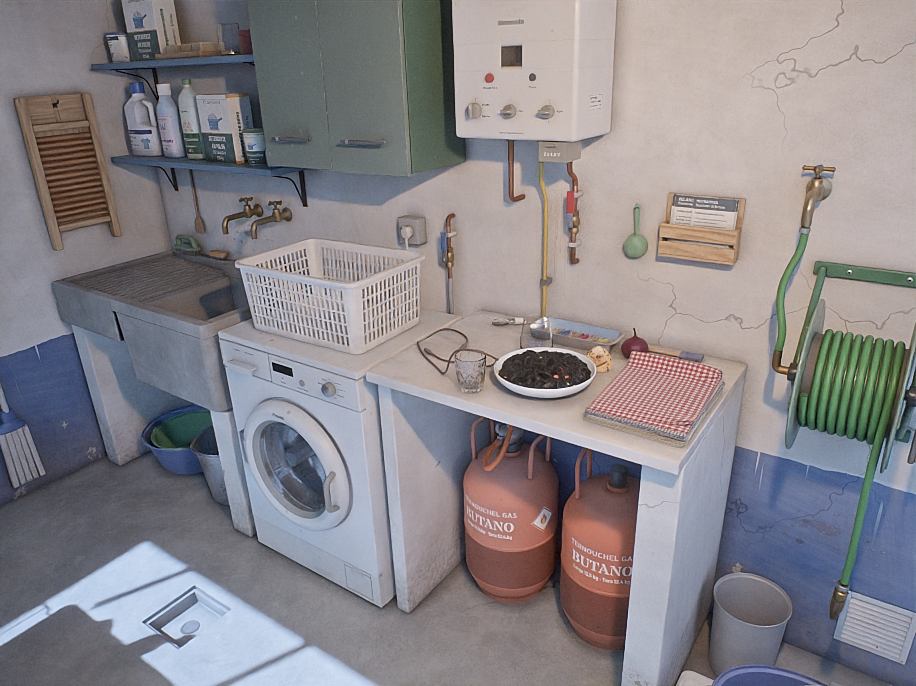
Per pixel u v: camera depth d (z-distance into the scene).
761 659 1.774
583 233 1.897
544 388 1.567
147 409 3.039
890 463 1.630
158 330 2.309
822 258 1.564
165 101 2.572
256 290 2.040
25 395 2.725
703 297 1.761
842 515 1.743
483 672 1.914
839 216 1.514
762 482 1.841
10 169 2.514
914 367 1.529
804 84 1.465
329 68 1.863
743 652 1.775
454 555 2.294
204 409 3.171
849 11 1.374
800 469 1.766
